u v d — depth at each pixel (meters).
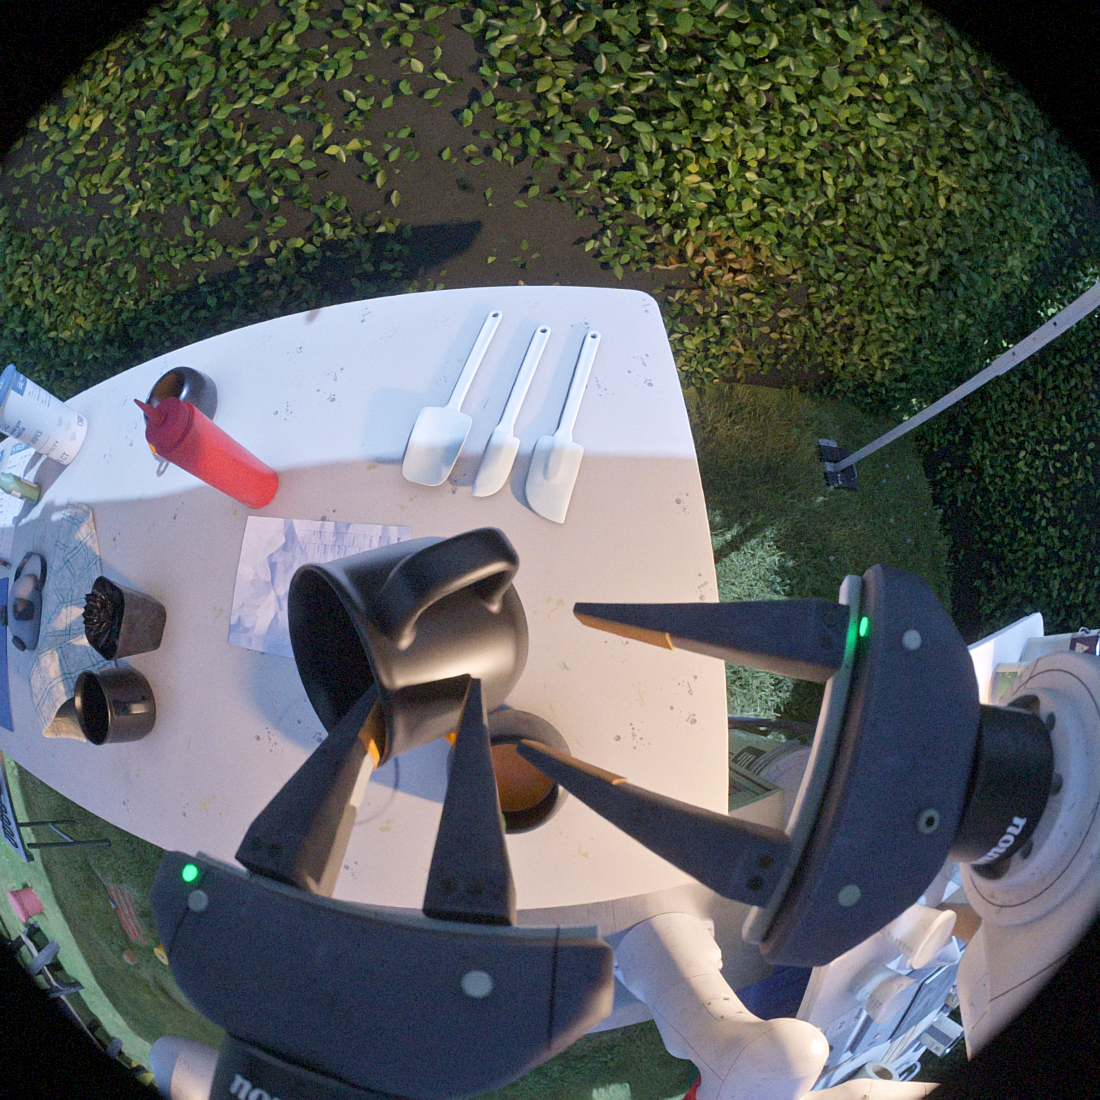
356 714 0.123
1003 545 0.911
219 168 0.369
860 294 0.773
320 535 0.384
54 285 0.340
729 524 1.173
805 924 0.053
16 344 0.361
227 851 0.293
